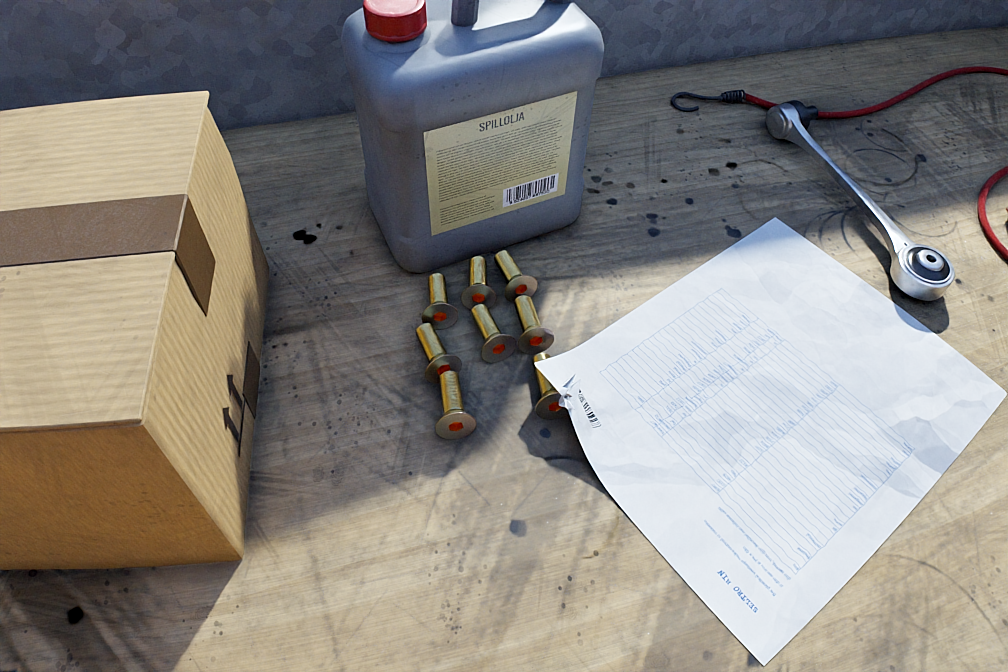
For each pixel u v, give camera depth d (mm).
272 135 786
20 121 488
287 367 585
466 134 551
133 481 380
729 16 850
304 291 638
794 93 846
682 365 588
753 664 435
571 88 562
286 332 608
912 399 566
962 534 487
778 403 565
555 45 536
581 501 511
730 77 867
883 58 900
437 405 562
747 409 561
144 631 444
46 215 425
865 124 807
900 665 428
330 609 460
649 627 454
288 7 709
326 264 660
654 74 871
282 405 561
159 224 421
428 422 552
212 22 701
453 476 523
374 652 443
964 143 788
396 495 513
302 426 549
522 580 475
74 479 372
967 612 448
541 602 465
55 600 452
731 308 628
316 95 789
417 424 551
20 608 446
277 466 527
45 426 332
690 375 582
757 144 782
